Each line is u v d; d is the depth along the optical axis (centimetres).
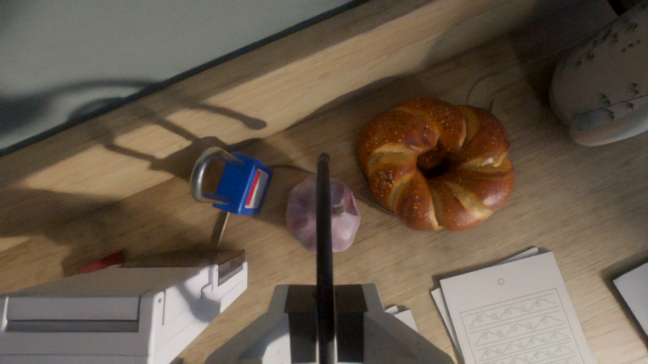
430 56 21.1
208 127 17.0
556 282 20.4
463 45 21.8
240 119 17.8
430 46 19.3
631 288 20.0
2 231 18.9
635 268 20.5
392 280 21.1
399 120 19.3
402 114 19.6
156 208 22.7
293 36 14.5
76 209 20.7
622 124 14.7
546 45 23.3
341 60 16.0
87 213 22.5
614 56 16.4
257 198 20.2
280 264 21.6
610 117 18.1
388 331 7.0
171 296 11.0
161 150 17.3
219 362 6.2
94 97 13.7
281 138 23.1
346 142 22.8
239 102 15.7
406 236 21.5
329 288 8.8
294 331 8.1
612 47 16.6
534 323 20.0
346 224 18.3
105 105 14.6
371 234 21.6
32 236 22.2
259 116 18.6
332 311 8.8
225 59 15.1
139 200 22.8
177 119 14.7
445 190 19.0
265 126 20.7
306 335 8.1
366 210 21.9
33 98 12.2
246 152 23.0
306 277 21.4
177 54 13.3
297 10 13.8
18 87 11.4
